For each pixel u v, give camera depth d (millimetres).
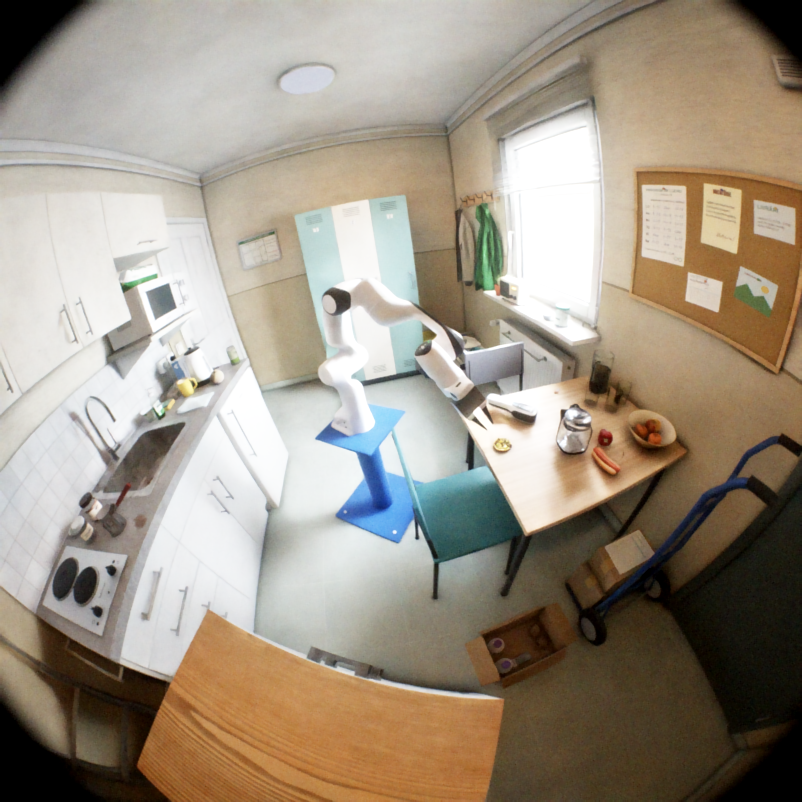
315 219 2057
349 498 1781
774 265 299
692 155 413
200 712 261
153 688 498
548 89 832
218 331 2367
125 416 1078
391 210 2140
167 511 761
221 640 446
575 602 1006
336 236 2171
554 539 1338
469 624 1045
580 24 377
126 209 783
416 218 2610
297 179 2171
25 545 271
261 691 353
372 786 184
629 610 874
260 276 2590
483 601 1133
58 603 263
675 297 735
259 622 1075
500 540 976
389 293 922
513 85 1033
